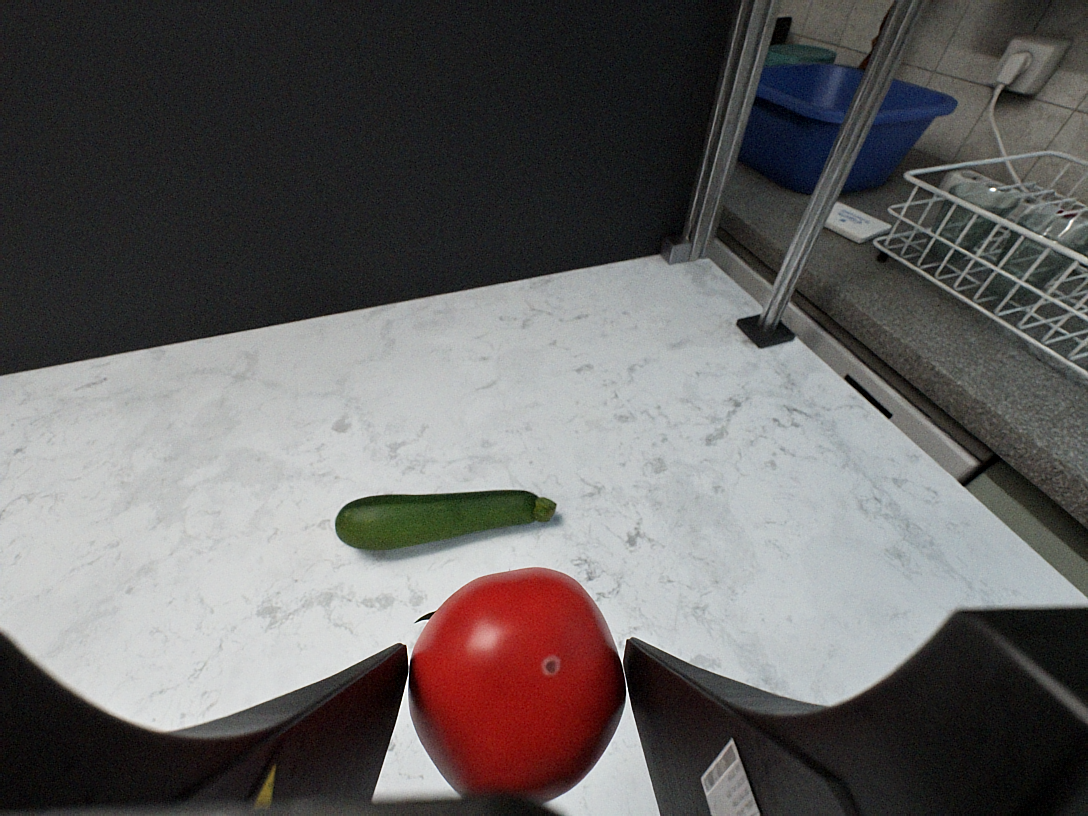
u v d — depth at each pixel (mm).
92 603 391
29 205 472
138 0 402
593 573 416
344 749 87
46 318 550
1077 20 787
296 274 616
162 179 495
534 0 497
